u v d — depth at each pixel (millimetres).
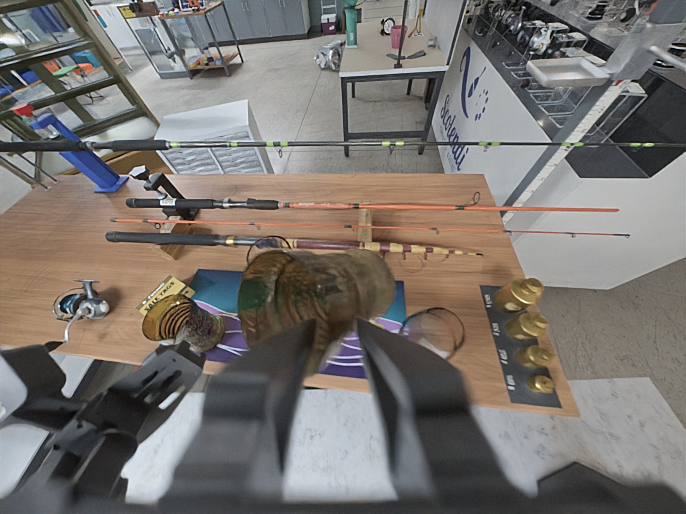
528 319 366
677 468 378
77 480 146
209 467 50
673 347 1120
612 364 1103
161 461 443
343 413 463
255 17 4548
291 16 4482
